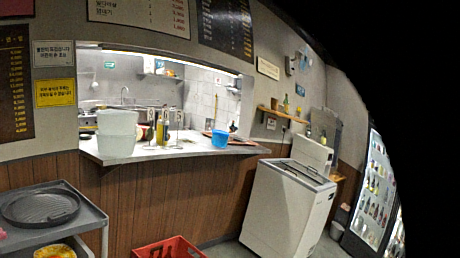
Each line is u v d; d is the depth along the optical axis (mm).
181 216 1922
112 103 4293
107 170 1361
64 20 881
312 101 1909
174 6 953
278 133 1916
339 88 1663
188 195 1833
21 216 1051
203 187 1856
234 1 963
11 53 903
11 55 909
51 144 1244
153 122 4115
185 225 1998
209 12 1014
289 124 1888
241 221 2357
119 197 1593
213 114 4253
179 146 1346
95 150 1272
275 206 1834
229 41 1191
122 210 1658
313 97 1881
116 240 1776
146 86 4331
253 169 2016
